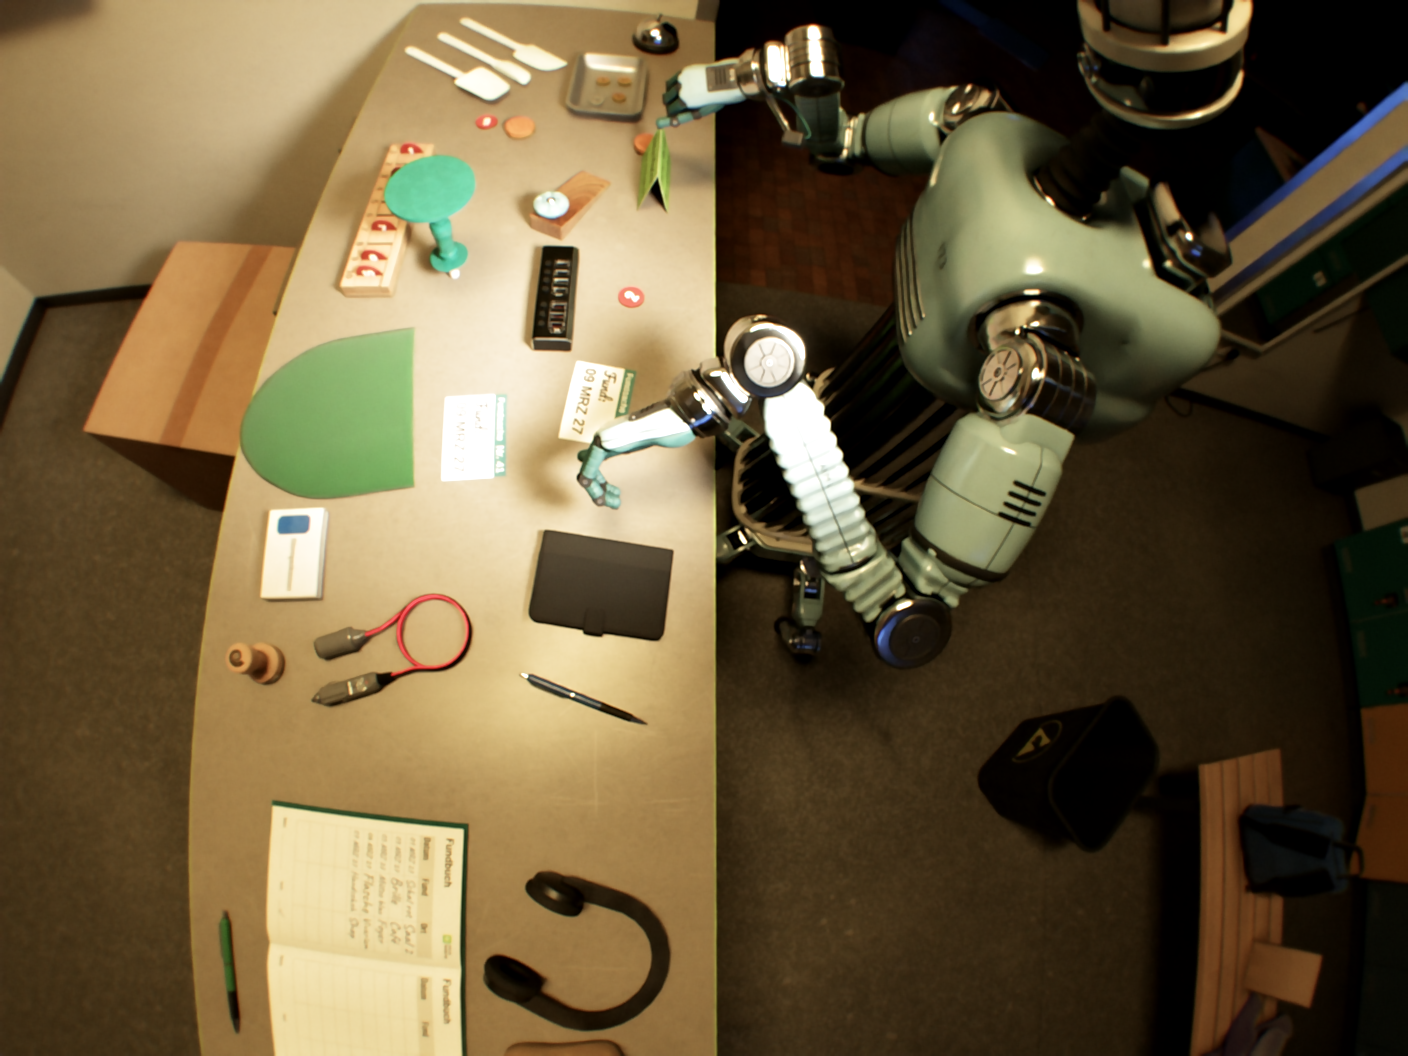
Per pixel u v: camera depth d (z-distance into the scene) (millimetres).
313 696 560
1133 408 660
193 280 1027
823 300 1934
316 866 511
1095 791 1442
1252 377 1995
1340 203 1101
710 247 785
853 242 2033
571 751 601
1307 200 1204
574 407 688
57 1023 948
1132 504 2004
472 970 525
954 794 1612
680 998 556
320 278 669
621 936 563
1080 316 535
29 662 1177
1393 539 1836
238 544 577
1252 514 2167
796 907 1461
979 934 1525
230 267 1051
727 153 2039
